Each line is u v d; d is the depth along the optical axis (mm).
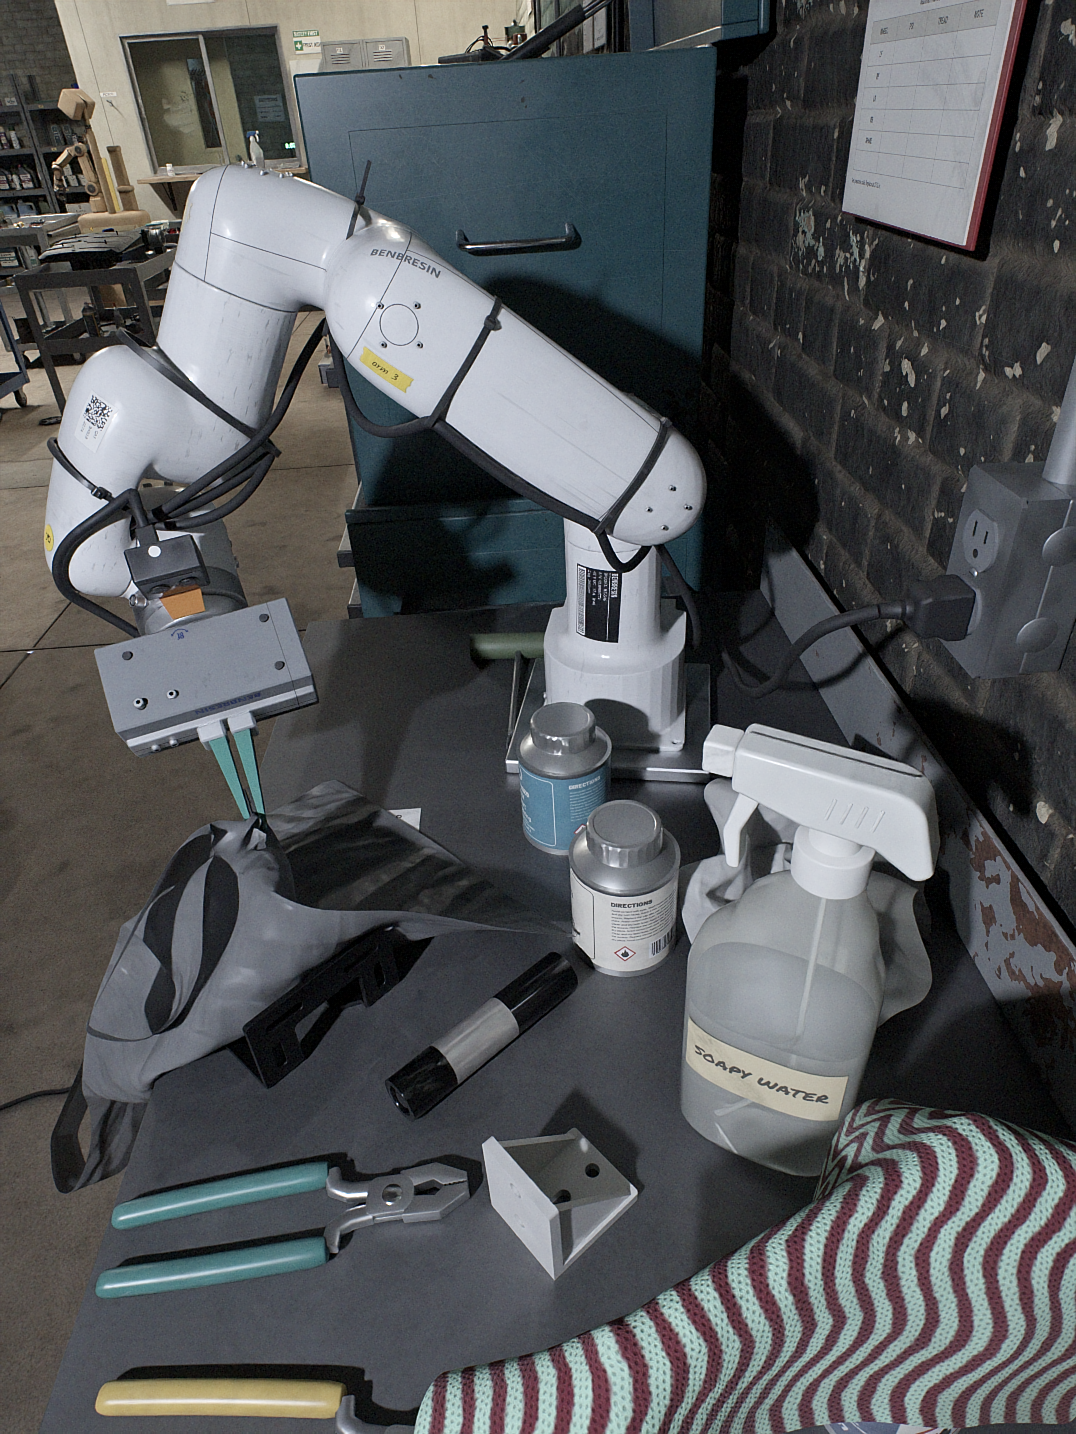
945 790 607
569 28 903
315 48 6658
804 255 871
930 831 346
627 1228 460
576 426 534
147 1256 462
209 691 601
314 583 3213
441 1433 266
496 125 922
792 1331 266
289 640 621
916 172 581
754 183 1033
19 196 10244
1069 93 462
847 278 770
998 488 464
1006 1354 288
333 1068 547
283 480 4143
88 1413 407
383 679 917
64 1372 421
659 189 962
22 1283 1309
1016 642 490
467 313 494
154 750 612
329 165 936
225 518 3787
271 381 597
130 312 4875
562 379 523
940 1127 294
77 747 2440
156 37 6610
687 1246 451
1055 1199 282
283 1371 416
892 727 687
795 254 897
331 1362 418
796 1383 279
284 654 617
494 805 743
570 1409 249
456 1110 519
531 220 972
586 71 901
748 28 887
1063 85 466
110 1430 401
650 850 549
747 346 1092
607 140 934
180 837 2109
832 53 767
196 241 537
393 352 496
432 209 962
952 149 534
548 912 642
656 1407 247
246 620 622
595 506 570
